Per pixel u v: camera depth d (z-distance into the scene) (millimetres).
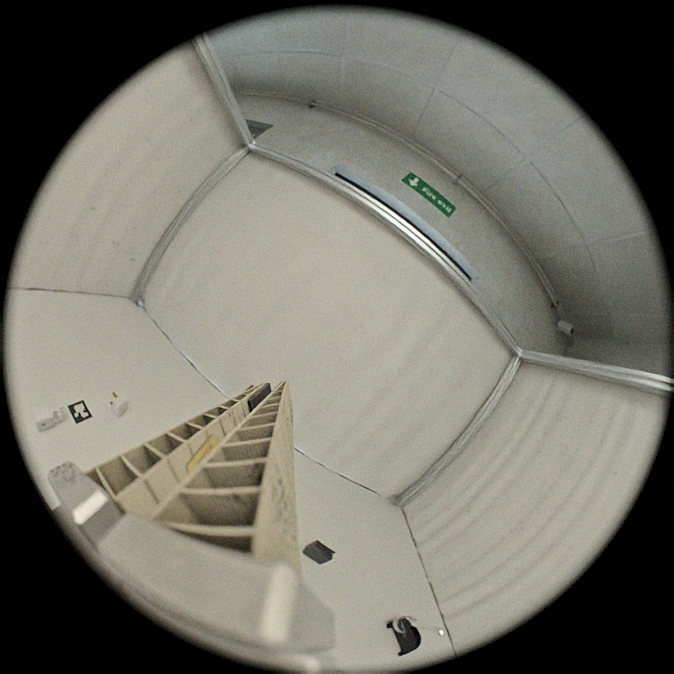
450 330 721
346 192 630
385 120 773
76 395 174
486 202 860
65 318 212
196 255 668
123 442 236
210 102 259
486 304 672
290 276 694
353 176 914
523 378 647
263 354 712
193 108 235
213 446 54
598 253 392
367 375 730
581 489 153
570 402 364
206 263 678
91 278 346
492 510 390
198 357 707
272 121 802
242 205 657
